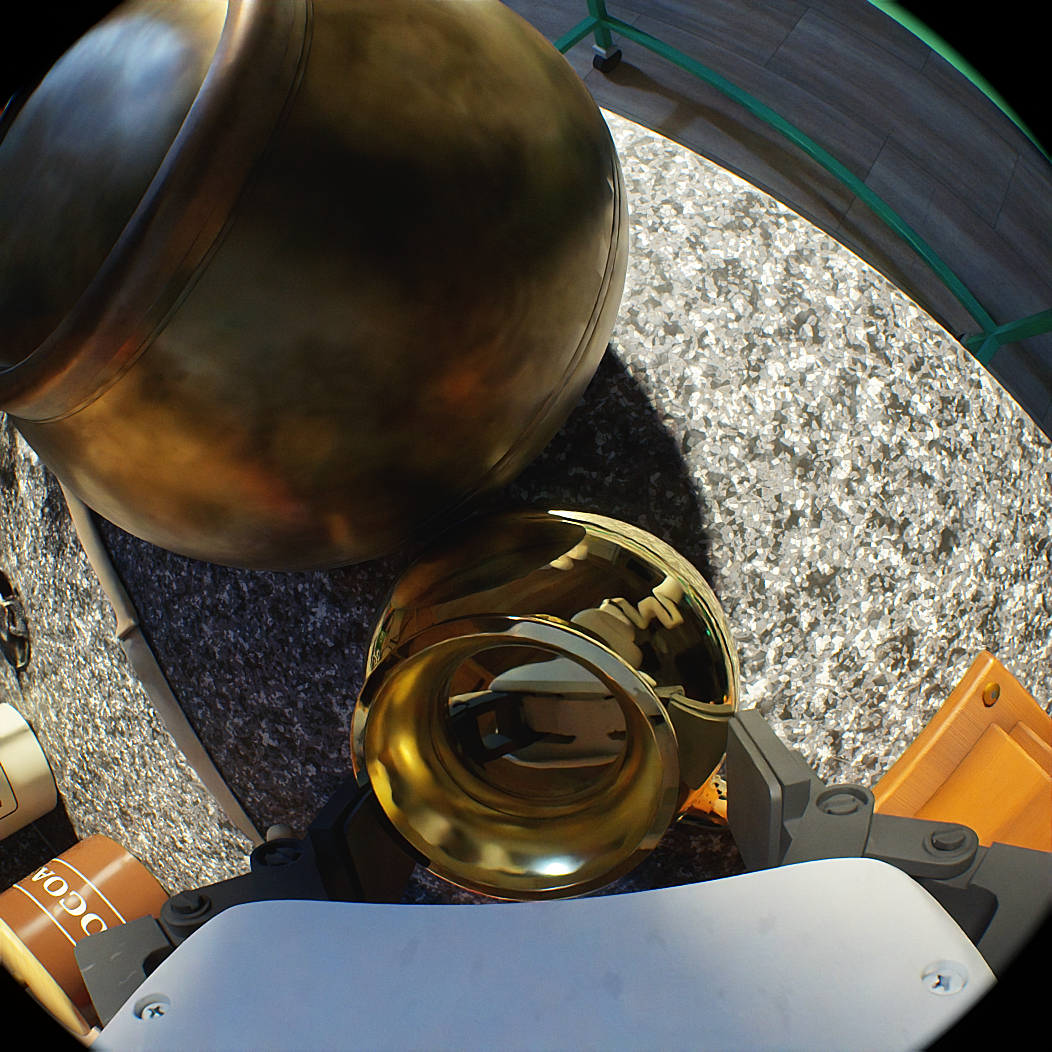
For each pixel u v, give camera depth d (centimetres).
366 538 11.3
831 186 89.2
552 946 5.3
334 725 23.0
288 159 5.8
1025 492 15.3
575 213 8.9
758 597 18.4
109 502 9.1
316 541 10.7
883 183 85.8
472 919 6.2
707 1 86.0
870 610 17.5
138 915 25.8
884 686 17.6
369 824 11.0
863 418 16.8
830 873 5.6
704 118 93.0
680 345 18.0
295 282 6.7
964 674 16.6
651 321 18.1
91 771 28.9
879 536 17.1
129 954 6.4
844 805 8.1
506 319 8.8
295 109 5.5
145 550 24.5
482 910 6.4
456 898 23.0
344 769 23.3
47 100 5.6
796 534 17.9
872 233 88.7
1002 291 82.0
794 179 91.0
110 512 9.6
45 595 27.5
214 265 6.1
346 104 5.9
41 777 29.4
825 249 16.2
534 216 8.2
